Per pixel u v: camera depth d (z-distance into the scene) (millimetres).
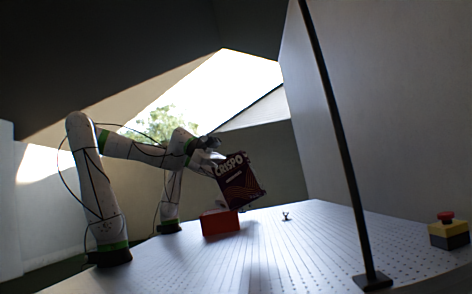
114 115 6988
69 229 5868
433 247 530
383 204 1087
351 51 1119
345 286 462
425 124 724
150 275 777
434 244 529
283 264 674
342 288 456
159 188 7286
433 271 416
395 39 782
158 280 714
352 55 1119
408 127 816
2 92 3891
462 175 599
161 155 1143
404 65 768
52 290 705
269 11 5524
